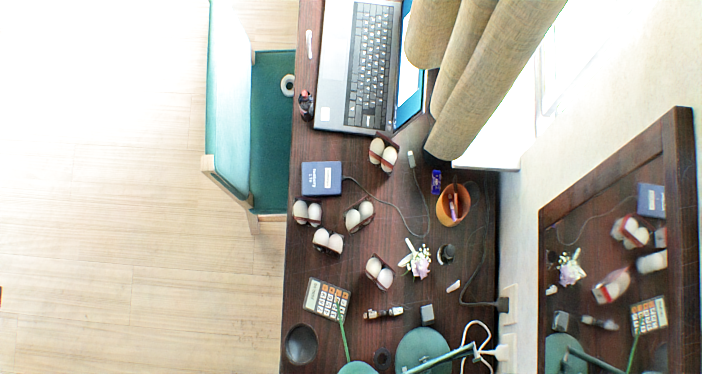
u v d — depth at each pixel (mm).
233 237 2568
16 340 2491
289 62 2173
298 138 1859
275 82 2161
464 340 1778
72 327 2503
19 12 2706
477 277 1805
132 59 2676
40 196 2582
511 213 1728
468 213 1832
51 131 2625
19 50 2679
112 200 2584
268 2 2721
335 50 1880
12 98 2645
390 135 1844
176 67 2673
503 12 883
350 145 1857
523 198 1614
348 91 1862
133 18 2705
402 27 1858
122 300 2523
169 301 2526
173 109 2645
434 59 1549
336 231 1820
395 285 1799
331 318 1773
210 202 2588
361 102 1856
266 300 2532
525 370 1521
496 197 1912
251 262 2554
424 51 1496
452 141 1423
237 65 1892
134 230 2567
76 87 2655
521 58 971
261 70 2170
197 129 2633
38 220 2567
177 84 2661
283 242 2568
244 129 1950
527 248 1559
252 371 2490
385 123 1849
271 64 2174
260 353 2501
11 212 2570
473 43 1122
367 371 1495
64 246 2552
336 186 1824
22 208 2573
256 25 2705
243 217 2581
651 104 916
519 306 1606
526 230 1575
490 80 1064
